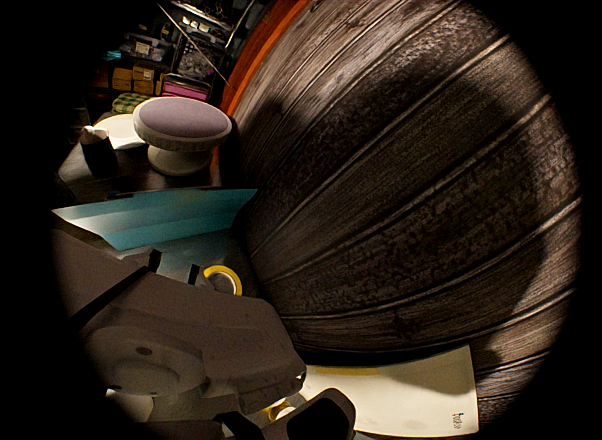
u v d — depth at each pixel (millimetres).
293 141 223
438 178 101
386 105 121
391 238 141
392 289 140
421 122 101
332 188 185
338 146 172
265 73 285
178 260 224
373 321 156
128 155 173
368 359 160
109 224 74
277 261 284
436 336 99
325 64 156
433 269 110
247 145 342
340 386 150
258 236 325
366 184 155
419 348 111
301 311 252
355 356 177
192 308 58
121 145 143
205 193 172
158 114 163
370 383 124
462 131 74
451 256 97
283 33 219
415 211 121
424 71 78
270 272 310
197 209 202
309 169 207
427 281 114
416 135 108
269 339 74
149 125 141
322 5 115
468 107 62
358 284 170
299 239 234
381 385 115
